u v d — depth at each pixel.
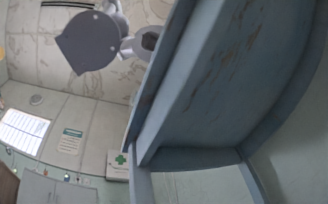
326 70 0.149
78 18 0.146
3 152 0.781
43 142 1.368
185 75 0.143
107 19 0.159
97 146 1.801
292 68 0.248
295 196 0.175
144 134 0.247
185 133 0.321
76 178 1.266
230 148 0.438
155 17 1.837
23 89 1.775
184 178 0.813
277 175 0.286
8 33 1.066
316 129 0.186
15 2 0.746
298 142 0.247
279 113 0.308
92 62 0.196
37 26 1.352
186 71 0.143
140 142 0.263
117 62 2.217
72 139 1.678
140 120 0.268
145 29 0.286
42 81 2.045
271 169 0.320
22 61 1.611
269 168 0.330
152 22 1.884
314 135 0.189
